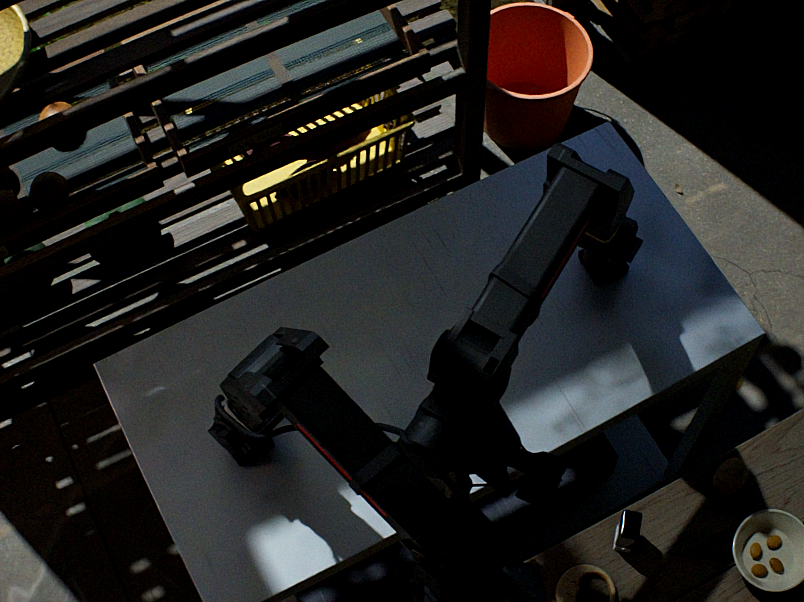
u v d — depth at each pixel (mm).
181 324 1604
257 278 2572
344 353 1581
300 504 1486
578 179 1199
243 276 2411
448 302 1615
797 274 2563
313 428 1095
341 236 2468
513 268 1172
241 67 2210
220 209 2466
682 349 1578
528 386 1557
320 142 2154
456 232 1665
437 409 1176
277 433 1266
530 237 1182
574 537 1481
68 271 2418
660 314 1603
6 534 2307
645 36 2697
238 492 1494
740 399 2428
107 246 2345
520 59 2739
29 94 1792
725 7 2729
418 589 1289
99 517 2325
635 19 2709
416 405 1546
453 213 1679
